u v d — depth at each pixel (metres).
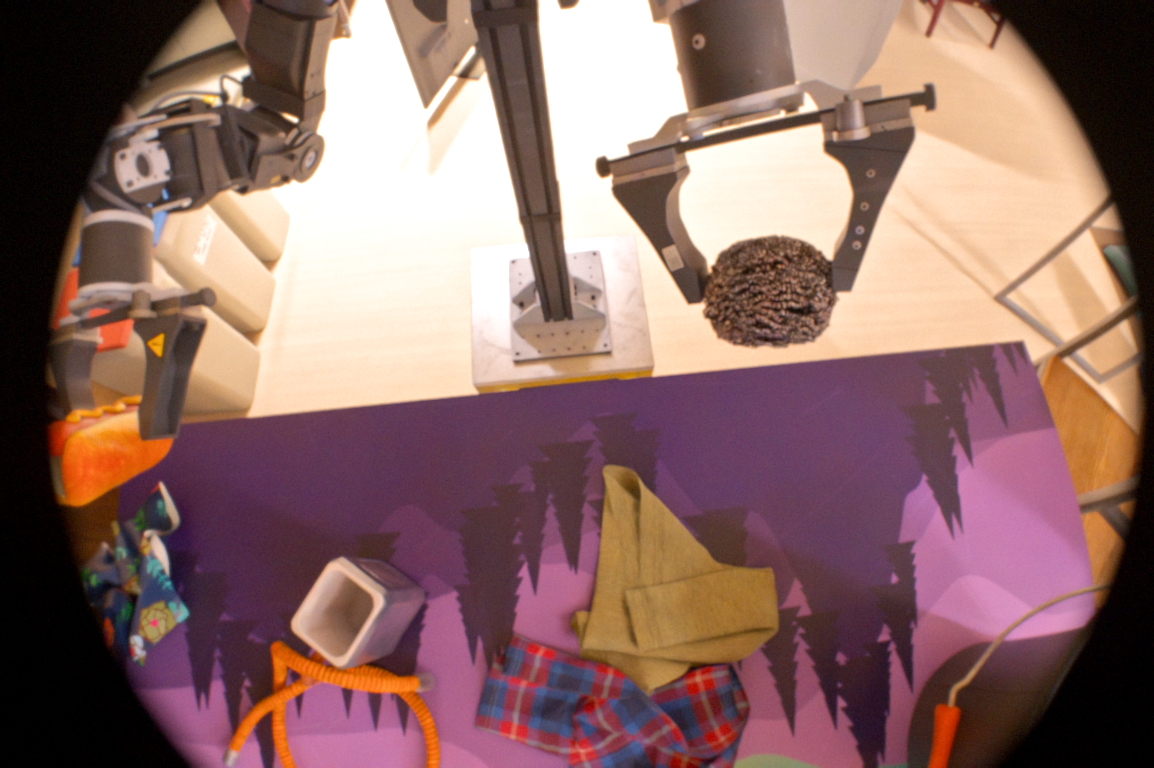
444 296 1.545
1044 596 0.496
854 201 0.224
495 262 1.026
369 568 0.451
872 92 0.202
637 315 0.976
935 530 0.531
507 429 0.583
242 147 0.396
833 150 0.216
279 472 0.567
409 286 1.561
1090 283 1.544
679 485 0.556
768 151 1.745
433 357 1.470
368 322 1.517
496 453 0.572
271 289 1.550
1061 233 1.623
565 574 0.524
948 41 2.040
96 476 0.222
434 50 1.656
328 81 1.952
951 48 2.019
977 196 1.677
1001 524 0.530
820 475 0.557
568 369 0.937
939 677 0.454
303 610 0.407
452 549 0.535
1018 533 0.525
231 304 1.355
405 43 1.526
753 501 0.548
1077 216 1.659
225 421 0.591
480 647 0.499
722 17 0.194
